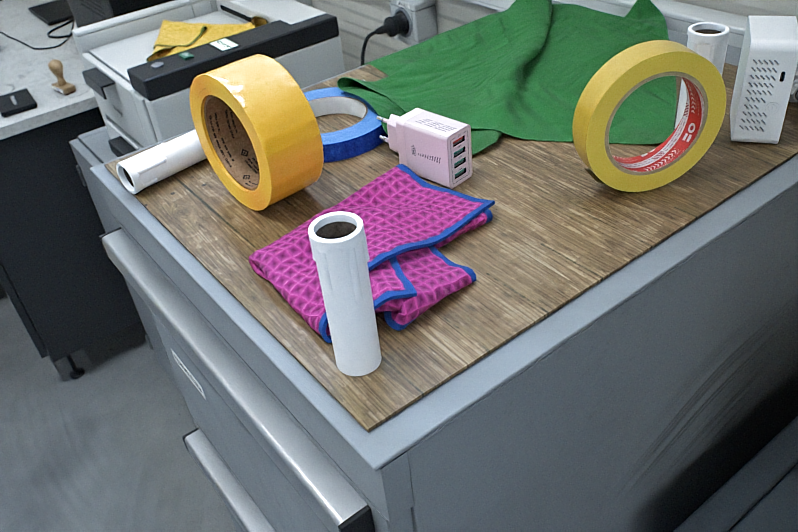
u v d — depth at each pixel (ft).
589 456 1.833
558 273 1.654
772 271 2.045
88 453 5.905
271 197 1.867
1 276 5.742
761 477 2.138
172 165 2.146
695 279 1.758
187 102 3.872
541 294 1.601
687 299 1.780
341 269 1.294
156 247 2.064
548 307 1.565
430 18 4.244
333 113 2.432
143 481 5.629
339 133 2.183
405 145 2.019
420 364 1.465
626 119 2.201
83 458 5.869
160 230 1.980
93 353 6.877
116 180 2.232
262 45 3.991
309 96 2.420
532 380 1.491
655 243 1.709
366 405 1.392
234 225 1.944
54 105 5.430
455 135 1.907
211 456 2.862
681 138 1.867
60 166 5.637
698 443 2.307
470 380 1.432
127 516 5.388
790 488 2.100
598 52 2.626
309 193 2.040
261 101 1.769
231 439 2.458
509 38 2.733
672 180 1.888
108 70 4.190
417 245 1.670
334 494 1.491
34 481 5.730
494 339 1.502
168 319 2.002
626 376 1.760
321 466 1.550
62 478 5.727
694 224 1.770
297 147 1.823
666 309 1.732
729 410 2.352
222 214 1.995
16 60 6.320
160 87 3.748
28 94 5.541
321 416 1.458
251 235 1.898
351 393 1.420
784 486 2.107
